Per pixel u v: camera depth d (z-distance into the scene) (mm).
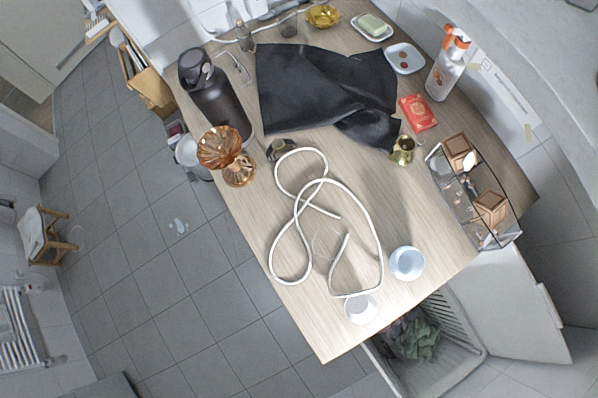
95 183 1592
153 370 1311
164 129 1577
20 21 1089
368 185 579
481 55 501
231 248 1461
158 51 624
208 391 1283
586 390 354
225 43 688
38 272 1286
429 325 998
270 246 558
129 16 482
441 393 751
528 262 710
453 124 605
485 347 778
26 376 785
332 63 650
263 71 650
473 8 126
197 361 1324
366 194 574
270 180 589
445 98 621
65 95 1818
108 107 1733
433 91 599
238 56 673
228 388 1287
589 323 511
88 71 1856
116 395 1071
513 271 550
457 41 447
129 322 1379
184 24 601
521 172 572
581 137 108
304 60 613
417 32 637
